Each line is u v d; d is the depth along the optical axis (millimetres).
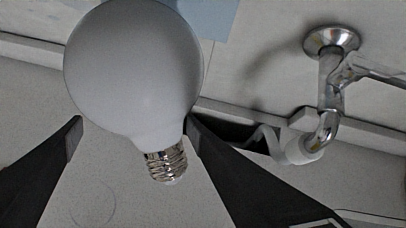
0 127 349
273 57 268
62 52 340
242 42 257
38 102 370
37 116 362
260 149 592
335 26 203
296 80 298
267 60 275
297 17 209
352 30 202
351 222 397
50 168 87
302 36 228
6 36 341
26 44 339
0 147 338
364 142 378
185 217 332
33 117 361
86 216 319
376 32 199
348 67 172
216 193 348
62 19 289
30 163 78
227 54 282
